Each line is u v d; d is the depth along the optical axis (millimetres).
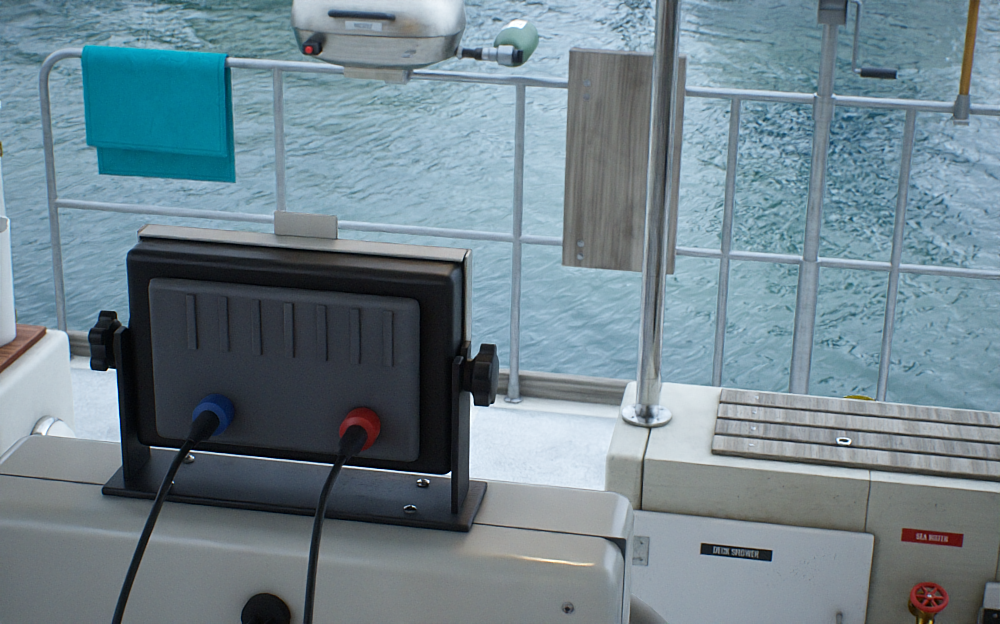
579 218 4521
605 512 1162
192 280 1117
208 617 1145
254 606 1125
